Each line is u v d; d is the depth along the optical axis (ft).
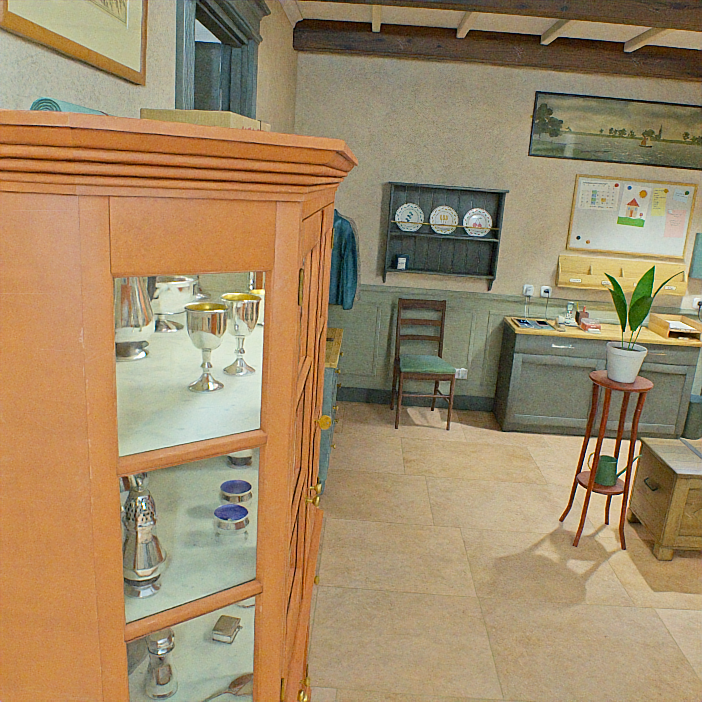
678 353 15.208
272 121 12.295
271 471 2.980
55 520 2.501
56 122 1.949
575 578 9.999
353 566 9.969
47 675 2.699
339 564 9.996
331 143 2.537
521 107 15.358
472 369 17.065
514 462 14.177
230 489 3.849
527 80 15.196
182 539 3.448
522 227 16.082
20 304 2.281
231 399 3.318
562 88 15.211
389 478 13.027
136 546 2.877
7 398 2.376
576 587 9.767
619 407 15.627
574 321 16.065
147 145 2.161
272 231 2.676
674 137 15.355
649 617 9.131
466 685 7.679
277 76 12.463
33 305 2.281
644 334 15.601
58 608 2.607
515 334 15.339
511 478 13.380
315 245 3.990
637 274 16.234
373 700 7.365
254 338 4.557
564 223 16.018
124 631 2.715
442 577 9.832
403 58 15.173
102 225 2.254
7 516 2.505
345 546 10.503
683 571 10.334
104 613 2.630
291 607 4.148
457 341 16.886
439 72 15.224
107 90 4.627
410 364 15.510
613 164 15.612
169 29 5.873
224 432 2.895
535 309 16.598
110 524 2.551
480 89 15.288
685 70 14.053
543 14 10.217
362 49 14.204
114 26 4.517
